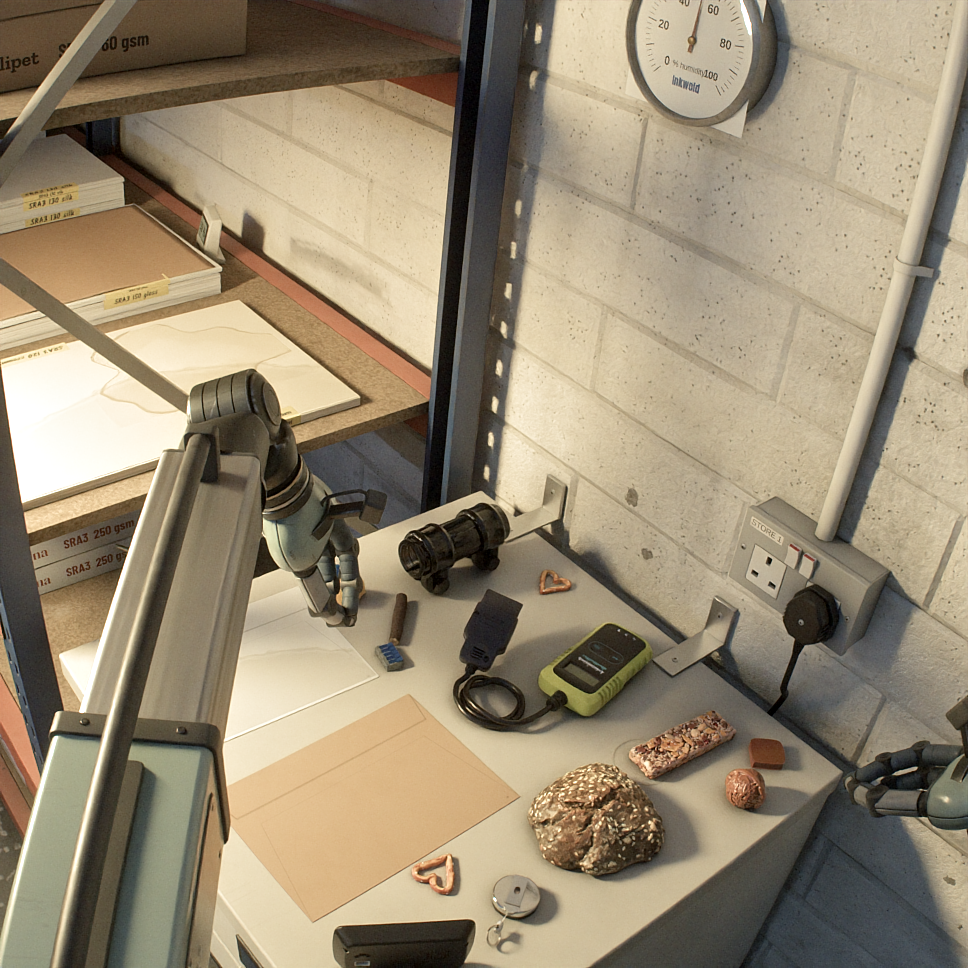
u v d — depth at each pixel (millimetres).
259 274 1614
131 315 1466
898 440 918
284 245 1661
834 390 957
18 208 1626
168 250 1563
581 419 1242
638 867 904
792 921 1202
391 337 1500
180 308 1497
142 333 1400
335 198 1507
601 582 1303
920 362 879
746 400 1044
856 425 921
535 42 1112
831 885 1135
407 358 1485
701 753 1018
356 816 921
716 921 1019
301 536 894
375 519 908
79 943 386
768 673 1126
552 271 1205
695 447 1115
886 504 947
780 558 1009
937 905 1016
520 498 1378
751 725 1061
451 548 1157
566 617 1174
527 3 1102
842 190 888
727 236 1000
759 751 1019
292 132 1548
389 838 905
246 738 981
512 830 927
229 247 1690
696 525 1148
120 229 1618
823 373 961
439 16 1217
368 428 1303
